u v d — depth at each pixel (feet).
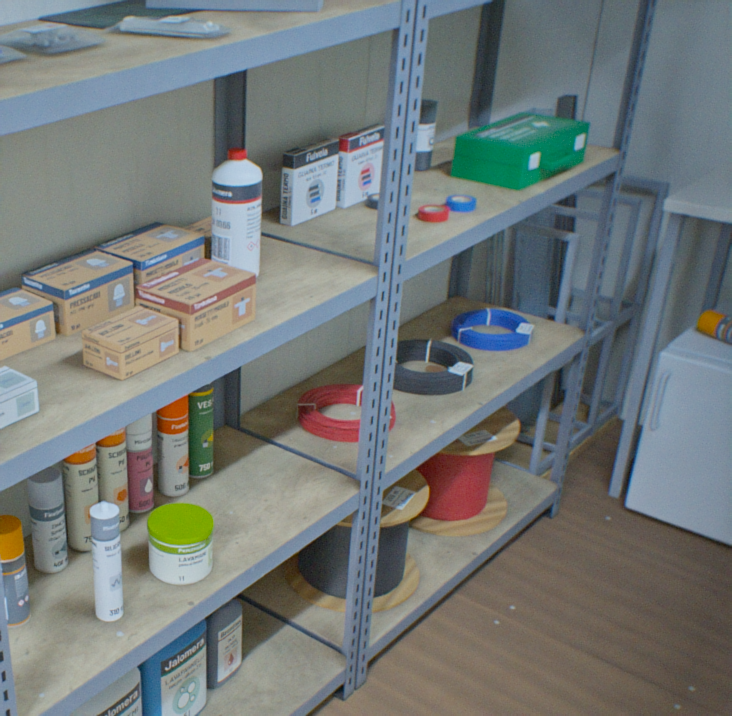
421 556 9.433
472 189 8.087
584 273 11.702
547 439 11.474
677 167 10.664
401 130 6.367
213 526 6.623
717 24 9.981
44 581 6.743
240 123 7.193
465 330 9.421
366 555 7.895
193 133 7.095
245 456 7.948
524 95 10.097
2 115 4.313
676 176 10.700
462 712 8.276
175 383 5.651
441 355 9.065
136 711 7.233
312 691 8.053
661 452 9.976
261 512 7.312
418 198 7.959
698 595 9.373
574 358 9.770
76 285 6.029
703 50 10.137
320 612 8.831
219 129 7.231
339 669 8.246
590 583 9.562
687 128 10.474
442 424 8.247
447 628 9.111
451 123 9.344
